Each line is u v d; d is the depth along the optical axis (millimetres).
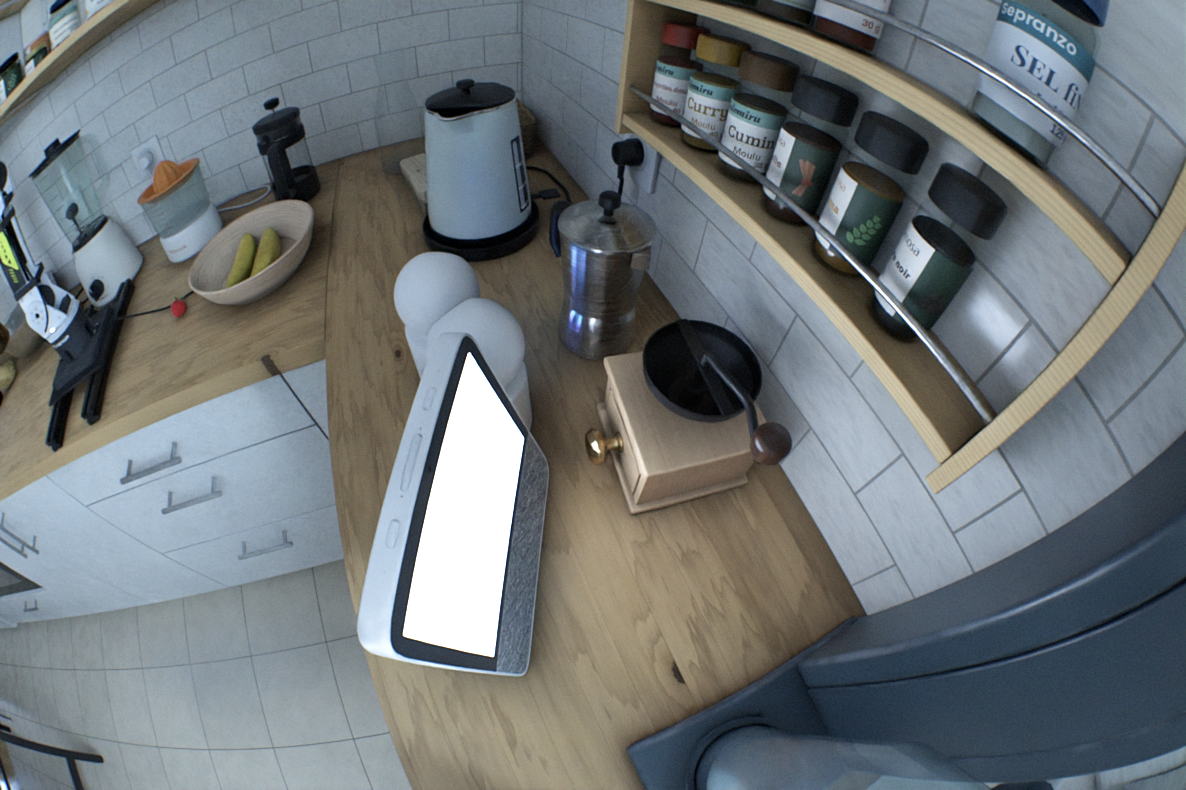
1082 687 74
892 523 310
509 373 348
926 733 167
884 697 206
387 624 168
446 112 525
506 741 282
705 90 298
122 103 389
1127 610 62
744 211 290
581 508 408
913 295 200
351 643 1025
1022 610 116
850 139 246
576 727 294
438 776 255
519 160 541
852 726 239
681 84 334
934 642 167
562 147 761
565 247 407
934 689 165
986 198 144
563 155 769
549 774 268
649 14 309
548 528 395
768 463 265
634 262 400
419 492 210
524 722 293
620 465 426
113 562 618
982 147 119
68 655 613
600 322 470
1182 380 73
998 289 183
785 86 243
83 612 686
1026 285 164
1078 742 64
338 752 824
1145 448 101
